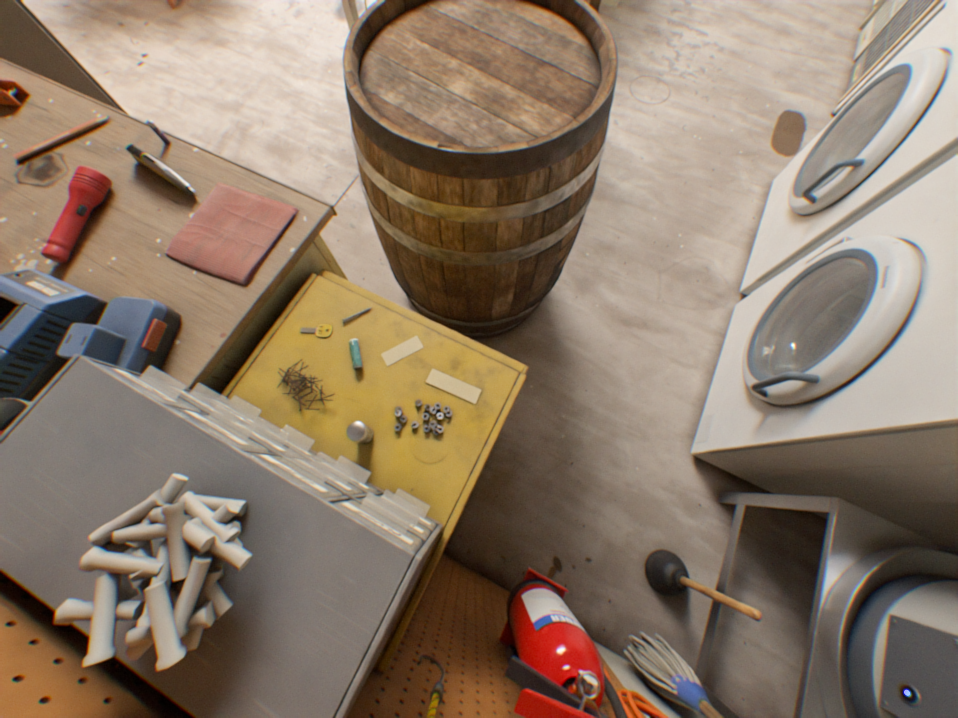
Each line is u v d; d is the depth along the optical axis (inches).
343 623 10.77
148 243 23.90
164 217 24.59
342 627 10.74
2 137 27.07
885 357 30.28
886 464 31.64
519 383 22.28
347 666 10.43
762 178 70.37
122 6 88.88
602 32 29.88
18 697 9.33
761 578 48.17
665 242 65.63
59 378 13.34
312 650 10.56
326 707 10.12
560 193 30.60
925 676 25.55
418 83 29.66
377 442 21.15
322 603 10.94
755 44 83.23
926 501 33.78
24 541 11.54
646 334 59.74
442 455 20.89
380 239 41.96
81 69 51.47
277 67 81.40
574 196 32.58
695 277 63.22
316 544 11.47
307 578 11.16
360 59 30.61
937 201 32.42
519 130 27.92
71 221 23.18
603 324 60.36
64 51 49.31
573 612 47.00
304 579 11.15
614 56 28.86
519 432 54.60
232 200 24.76
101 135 27.09
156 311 20.21
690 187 69.73
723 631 46.25
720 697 44.05
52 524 11.70
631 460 53.19
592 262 64.31
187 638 9.48
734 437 44.37
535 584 29.47
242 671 10.40
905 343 29.19
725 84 78.97
